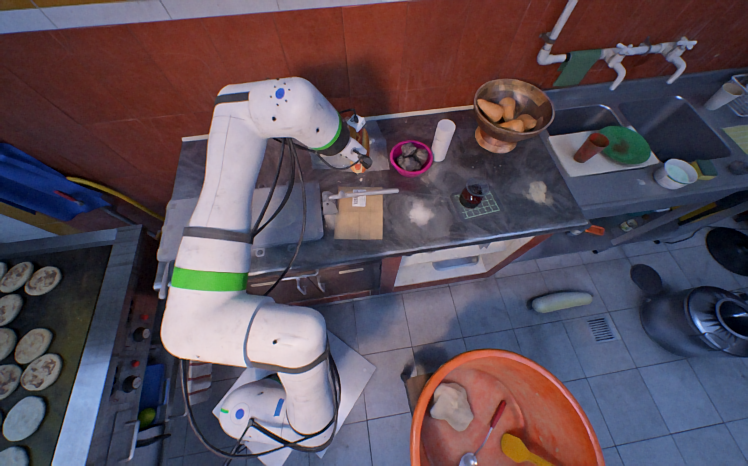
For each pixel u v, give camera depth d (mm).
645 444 1432
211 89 973
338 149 624
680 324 1477
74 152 1121
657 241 1917
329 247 940
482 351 938
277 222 956
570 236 1749
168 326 448
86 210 1323
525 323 1691
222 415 689
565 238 1756
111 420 780
